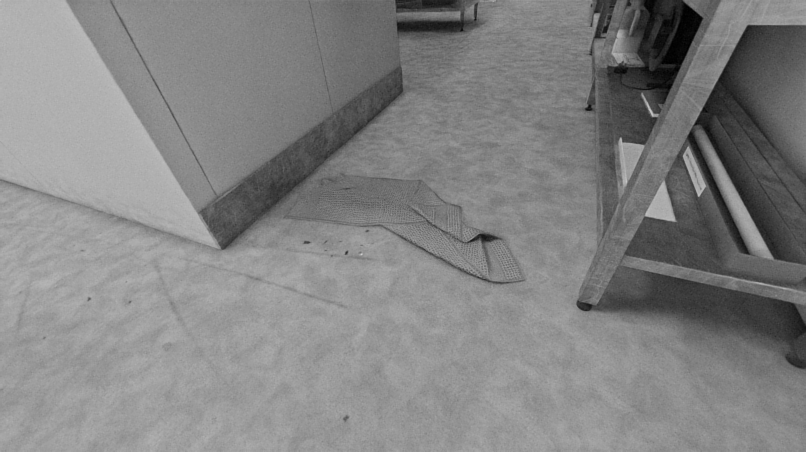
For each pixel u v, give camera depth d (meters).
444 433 0.613
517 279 0.869
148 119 0.789
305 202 1.213
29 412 0.703
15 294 0.973
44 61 0.776
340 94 1.476
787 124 0.911
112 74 0.708
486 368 0.700
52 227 1.222
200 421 0.663
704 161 0.867
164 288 0.946
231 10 0.922
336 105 1.466
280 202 1.232
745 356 0.678
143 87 0.766
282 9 1.082
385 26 1.710
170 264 1.020
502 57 2.464
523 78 2.073
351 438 0.619
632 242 0.672
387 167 1.367
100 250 1.099
